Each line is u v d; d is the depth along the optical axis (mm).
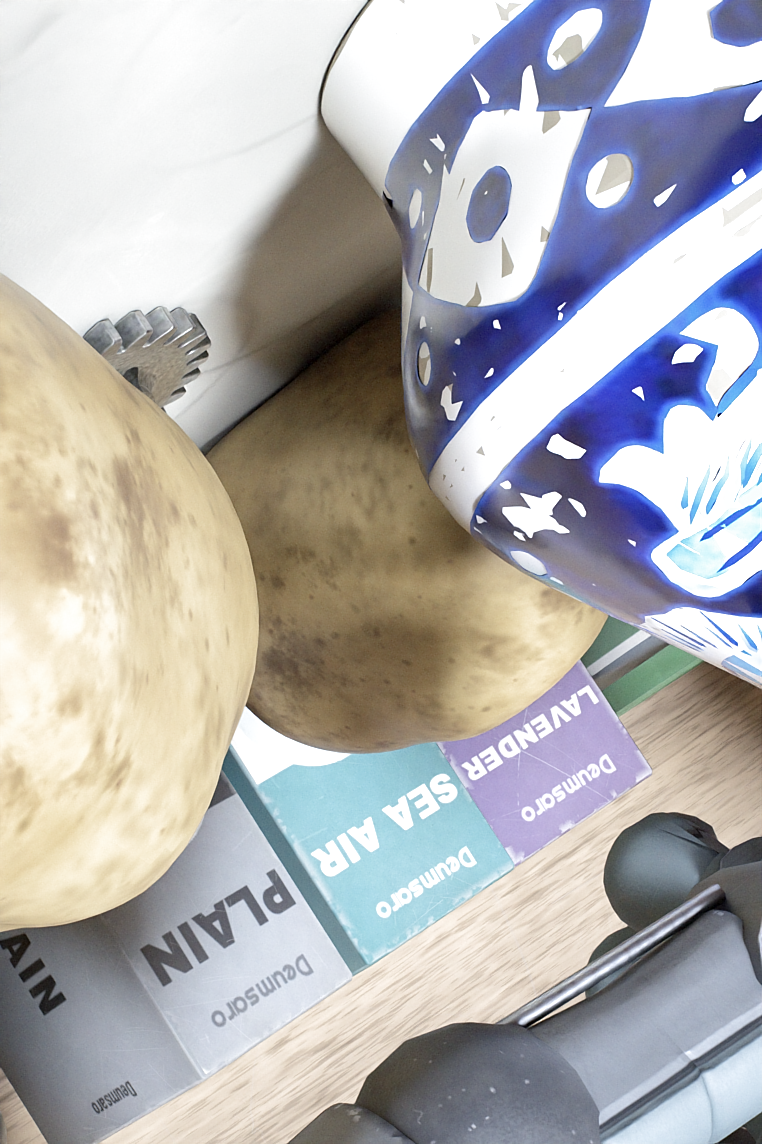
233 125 266
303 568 378
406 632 373
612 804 735
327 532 373
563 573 261
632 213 225
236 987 501
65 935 501
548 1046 200
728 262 221
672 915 214
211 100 254
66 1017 511
